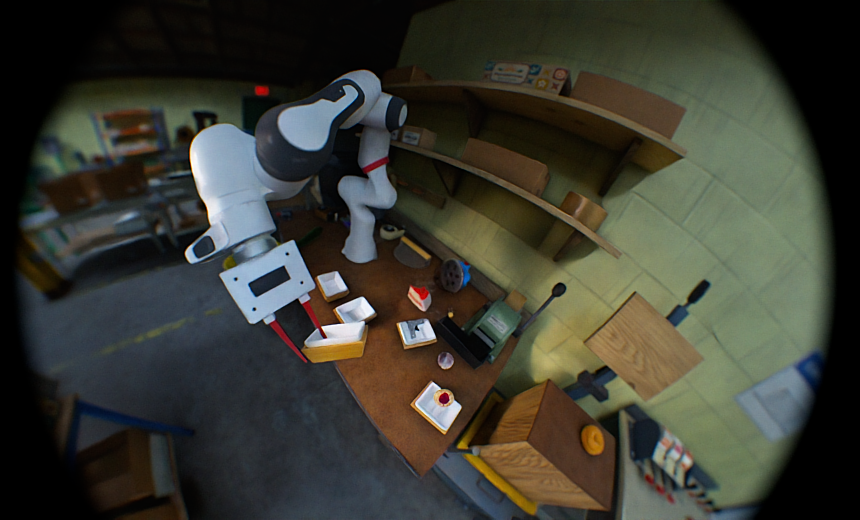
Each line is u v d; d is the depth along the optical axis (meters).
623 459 0.311
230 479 0.378
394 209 1.272
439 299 0.809
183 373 0.599
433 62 0.703
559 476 0.277
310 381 0.997
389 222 1.278
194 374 0.641
